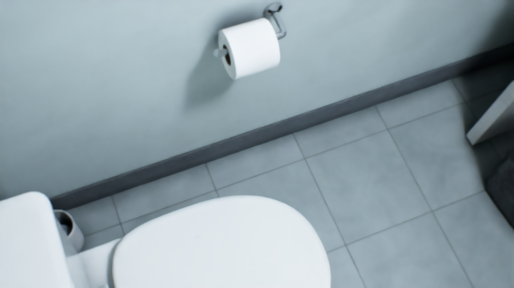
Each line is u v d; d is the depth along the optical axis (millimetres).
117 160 1702
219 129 1784
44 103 1328
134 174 1811
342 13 1485
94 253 1389
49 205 1036
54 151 1524
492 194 1941
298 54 1577
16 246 997
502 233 1919
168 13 1224
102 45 1231
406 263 1856
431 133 2051
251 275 1343
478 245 1897
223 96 1617
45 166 1573
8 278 975
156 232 1372
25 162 1516
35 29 1114
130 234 1372
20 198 1032
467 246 1893
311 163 1973
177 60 1383
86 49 1222
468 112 2096
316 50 1596
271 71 1600
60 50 1193
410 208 1933
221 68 1489
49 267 986
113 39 1228
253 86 1634
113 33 1211
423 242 1888
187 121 1662
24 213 1021
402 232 1897
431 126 2062
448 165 2006
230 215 1400
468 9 1733
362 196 1938
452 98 2115
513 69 2184
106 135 1556
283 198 1916
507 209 1902
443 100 2109
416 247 1880
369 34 1633
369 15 1544
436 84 2134
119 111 1478
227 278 1336
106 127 1521
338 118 2050
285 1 1346
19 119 1344
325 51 1620
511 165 1782
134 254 1346
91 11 1131
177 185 1909
